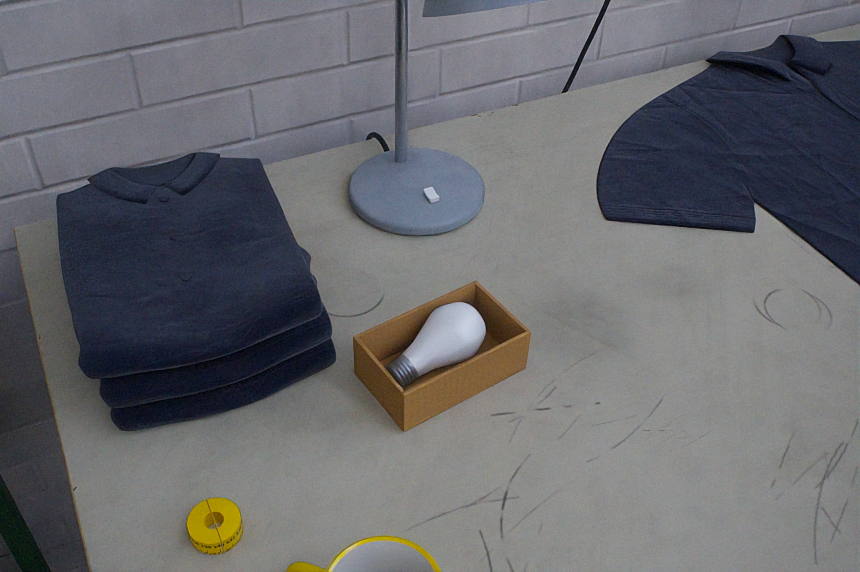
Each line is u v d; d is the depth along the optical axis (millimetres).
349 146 1111
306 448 762
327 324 793
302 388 812
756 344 868
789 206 1036
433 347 798
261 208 880
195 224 857
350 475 742
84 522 701
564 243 978
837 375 839
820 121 1179
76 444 758
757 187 1062
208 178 920
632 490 737
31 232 970
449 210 987
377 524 707
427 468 749
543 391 816
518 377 829
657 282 933
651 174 1076
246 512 712
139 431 770
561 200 1037
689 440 778
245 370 766
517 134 1141
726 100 1214
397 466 750
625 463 758
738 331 881
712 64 1292
